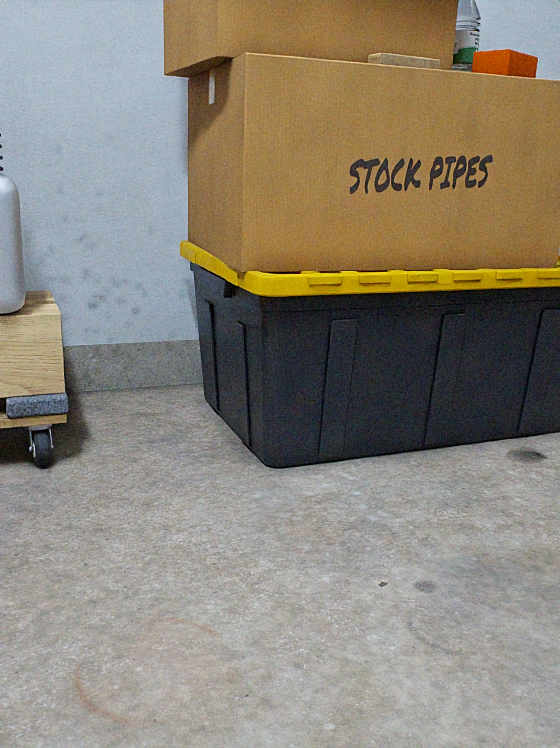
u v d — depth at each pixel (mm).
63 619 841
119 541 1016
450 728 701
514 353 1385
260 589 916
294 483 1222
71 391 1643
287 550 1010
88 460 1281
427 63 1190
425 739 686
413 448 1375
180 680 751
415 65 1181
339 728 695
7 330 1166
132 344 1662
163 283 1647
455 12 1269
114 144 1525
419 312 1268
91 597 885
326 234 1189
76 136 1495
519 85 1223
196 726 691
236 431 1418
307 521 1094
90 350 1631
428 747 677
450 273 1241
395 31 1234
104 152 1523
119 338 1647
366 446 1330
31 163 1479
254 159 1116
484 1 1727
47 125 1470
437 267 1273
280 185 1140
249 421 1327
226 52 1132
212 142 1294
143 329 1661
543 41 1813
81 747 661
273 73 1088
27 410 1199
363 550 1018
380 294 1220
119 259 1597
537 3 1777
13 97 1434
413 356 1297
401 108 1168
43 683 739
